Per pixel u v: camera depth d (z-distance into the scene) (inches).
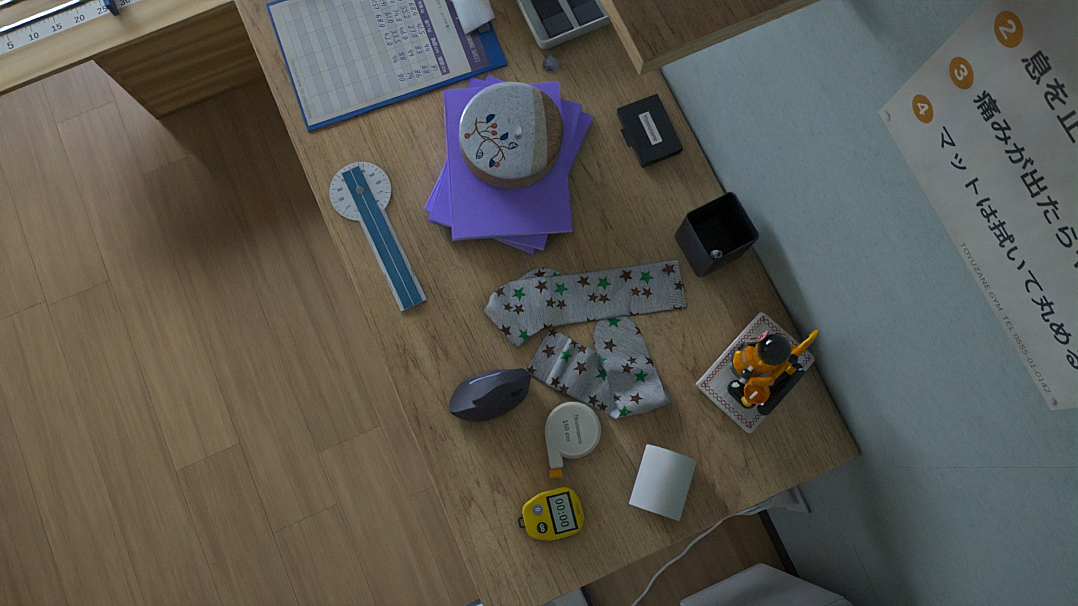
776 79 34.97
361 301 44.82
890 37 26.46
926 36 24.80
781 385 41.61
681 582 68.54
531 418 43.41
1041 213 23.28
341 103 47.14
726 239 45.35
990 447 31.02
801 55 32.19
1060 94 20.87
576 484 42.68
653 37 20.42
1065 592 30.27
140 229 75.39
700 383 42.57
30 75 65.21
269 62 47.88
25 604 68.53
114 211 75.77
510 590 41.59
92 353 72.97
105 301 73.97
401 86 47.35
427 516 69.81
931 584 41.68
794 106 34.46
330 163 46.53
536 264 45.19
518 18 48.38
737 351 41.80
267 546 69.38
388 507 69.99
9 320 73.66
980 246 26.52
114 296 74.06
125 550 69.39
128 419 71.72
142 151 77.01
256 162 76.70
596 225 45.65
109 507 70.14
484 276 45.07
